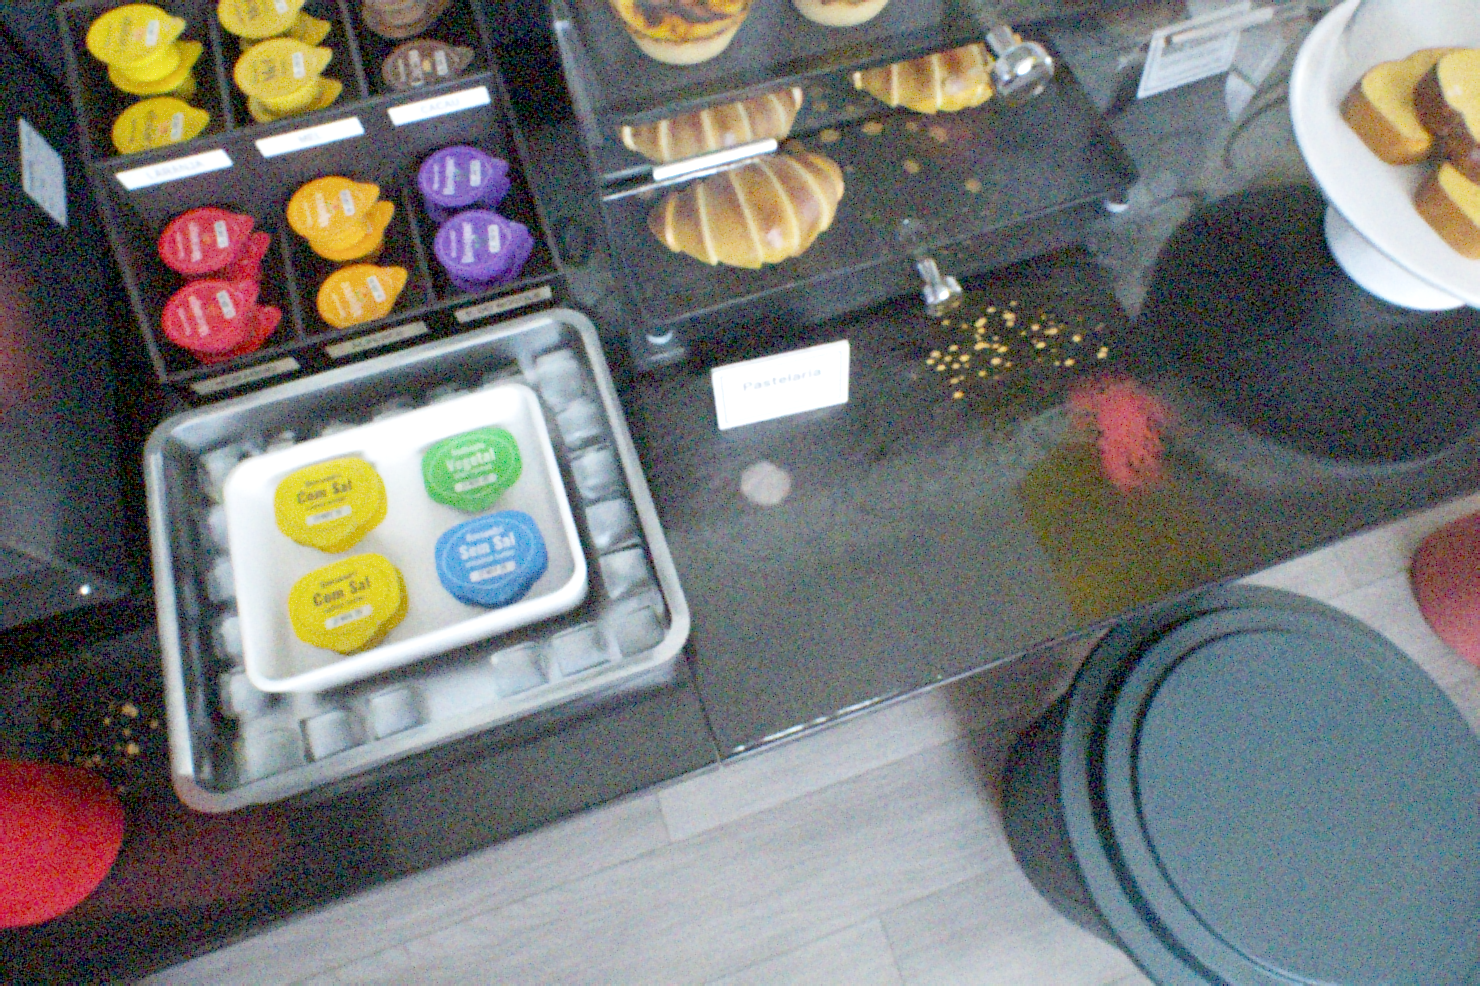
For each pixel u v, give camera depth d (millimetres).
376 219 601
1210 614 964
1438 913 840
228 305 547
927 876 1288
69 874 438
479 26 574
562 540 516
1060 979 1237
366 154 586
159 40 557
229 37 596
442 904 1267
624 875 1285
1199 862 855
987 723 1375
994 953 1249
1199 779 884
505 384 515
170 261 559
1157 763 891
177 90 583
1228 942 830
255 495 507
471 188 584
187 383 544
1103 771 900
